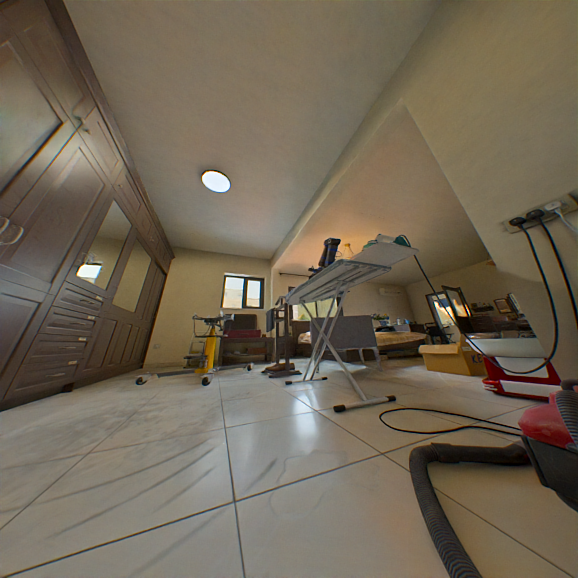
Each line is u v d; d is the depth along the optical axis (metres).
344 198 2.731
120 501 0.403
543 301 0.655
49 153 1.052
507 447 0.495
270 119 1.736
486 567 0.267
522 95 0.768
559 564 0.267
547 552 0.283
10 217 0.905
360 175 2.358
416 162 2.209
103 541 0.320
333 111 1.691
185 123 1.745
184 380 1.791
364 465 0.493
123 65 1.374
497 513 0.347
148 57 1.340
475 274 5.342
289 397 1.124
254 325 3.800
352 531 0.324
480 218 0.848
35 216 1.025
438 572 0.263
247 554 0.294
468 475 0.445
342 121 1.771
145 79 1.449
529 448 0.372
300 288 1.436
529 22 0.775
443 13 1.136
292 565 0.277
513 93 0.795
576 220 0.613
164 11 1.158
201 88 1.511
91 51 1.304
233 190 2.523
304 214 2.877
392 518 0.345
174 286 3.595
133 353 2.619
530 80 0.752
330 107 1.662
